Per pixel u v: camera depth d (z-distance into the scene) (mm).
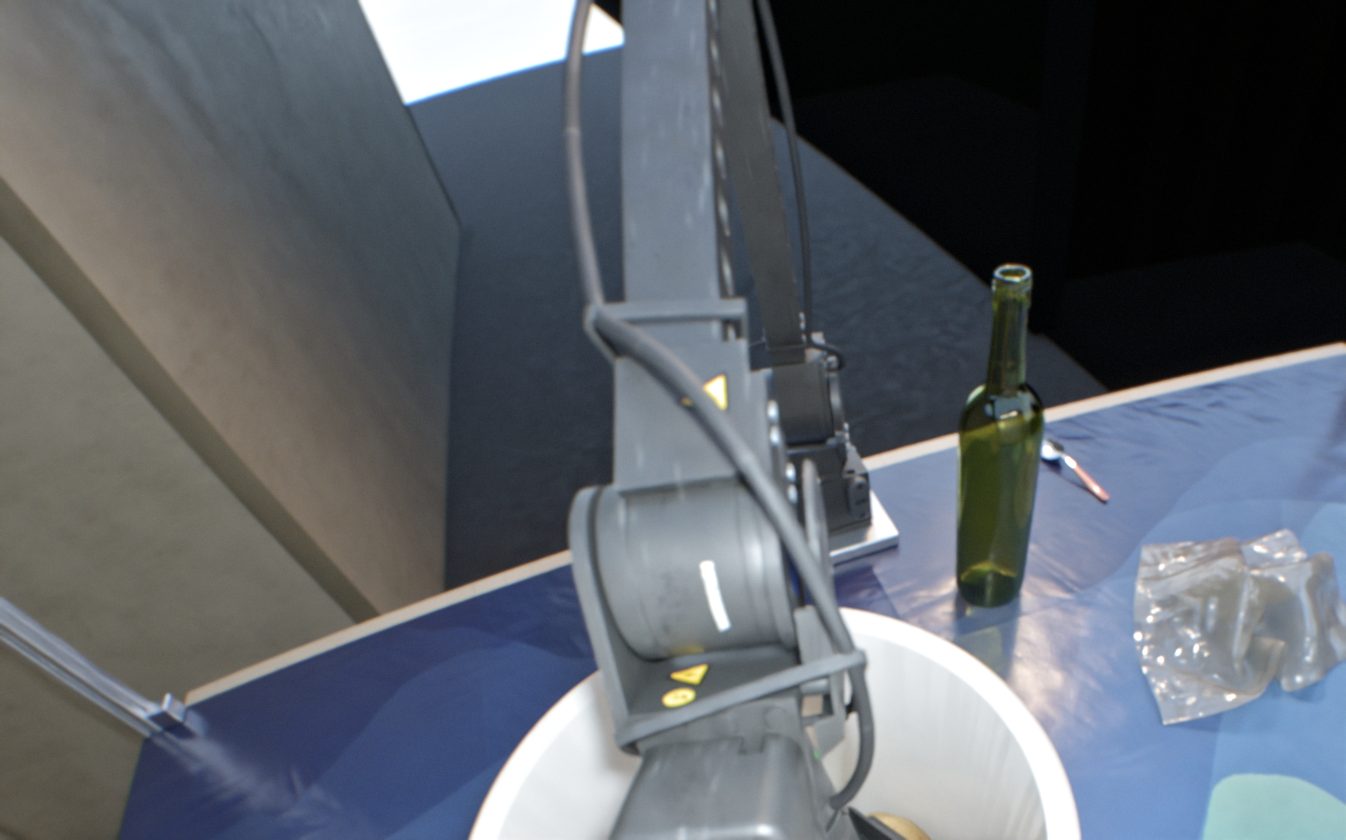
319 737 682
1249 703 616
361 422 1655
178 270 1026
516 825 307
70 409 854
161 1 1123
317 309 1557
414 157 2962
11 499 902
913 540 757
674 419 188
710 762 202
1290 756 586
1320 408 845
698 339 201
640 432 188
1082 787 585
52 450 882
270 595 1235
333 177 1863
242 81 1391
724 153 230
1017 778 313
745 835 176
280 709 709
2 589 994
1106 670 646
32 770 1285
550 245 3298
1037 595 701
